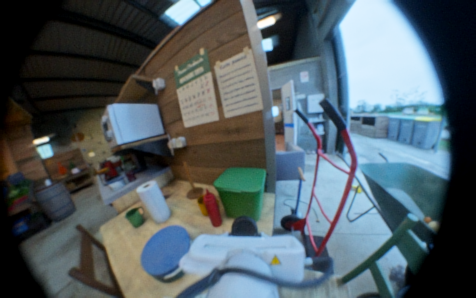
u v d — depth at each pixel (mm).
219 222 427
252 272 70
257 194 344
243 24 347
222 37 408
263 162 547
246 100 476
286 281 60
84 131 4546
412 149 1216
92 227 1200
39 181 1181
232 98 503
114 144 582
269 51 4458
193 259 129
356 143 2579
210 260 125
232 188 380
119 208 582
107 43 2343
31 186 905
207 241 171
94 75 3170
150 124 707
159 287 214
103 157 5606
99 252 812
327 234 391
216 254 132
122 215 559
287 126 2757
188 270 111
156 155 1072
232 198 406
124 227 460
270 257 112
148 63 689
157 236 337
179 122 737
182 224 470
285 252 111
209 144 675
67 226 1135
